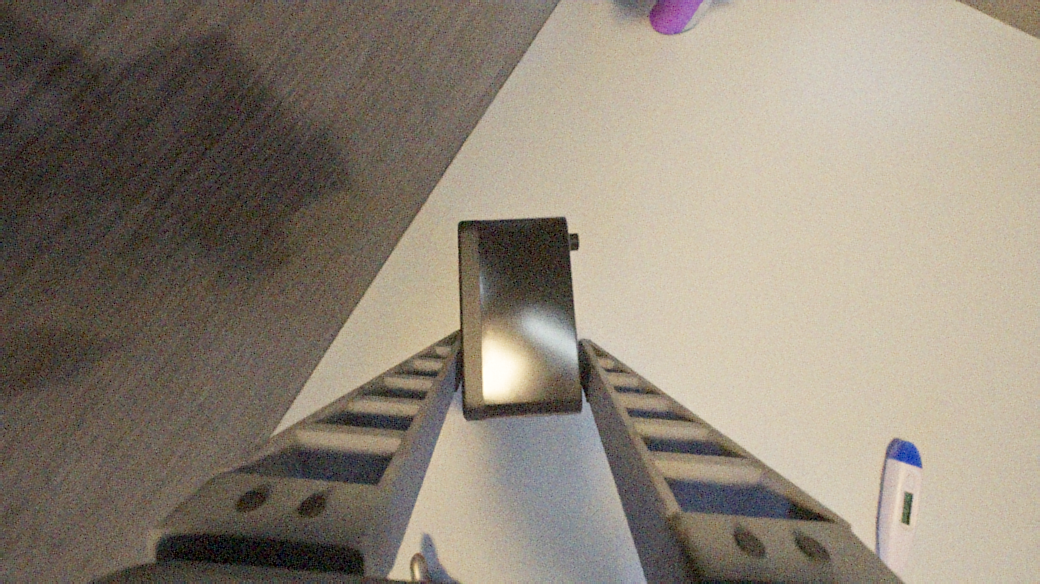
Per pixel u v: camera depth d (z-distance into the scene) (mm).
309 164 130
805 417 215
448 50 172
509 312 137
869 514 206
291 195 130
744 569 54
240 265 125
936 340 224
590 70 256
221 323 131
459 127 226
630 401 106
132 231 89
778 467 210
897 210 239
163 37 75
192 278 111
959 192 242
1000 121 252
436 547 201
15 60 59
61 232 76
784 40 262
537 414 133
